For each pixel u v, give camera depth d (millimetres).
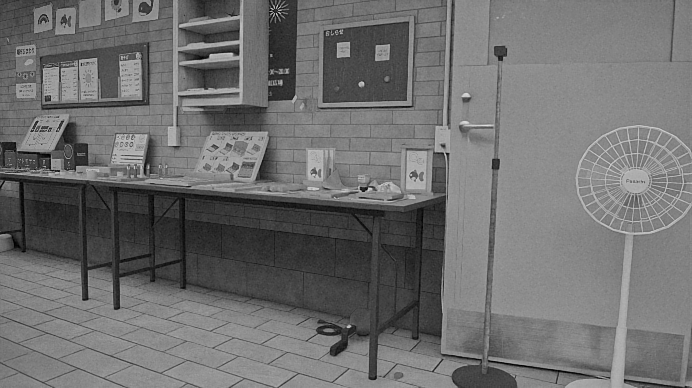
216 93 2673
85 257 2770
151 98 3226
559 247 1967
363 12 2457
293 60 2674
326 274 2667
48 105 3766
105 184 2543
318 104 2604
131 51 3269
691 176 1798
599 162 1895
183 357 2080
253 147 2724
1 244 3939
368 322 2330
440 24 2275
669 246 1840
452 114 2060
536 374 1989
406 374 1974
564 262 1965
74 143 3306
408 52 2352
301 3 2626
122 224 3452
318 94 2600
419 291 2324
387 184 2134
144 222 3339
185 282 3083
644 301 1882
